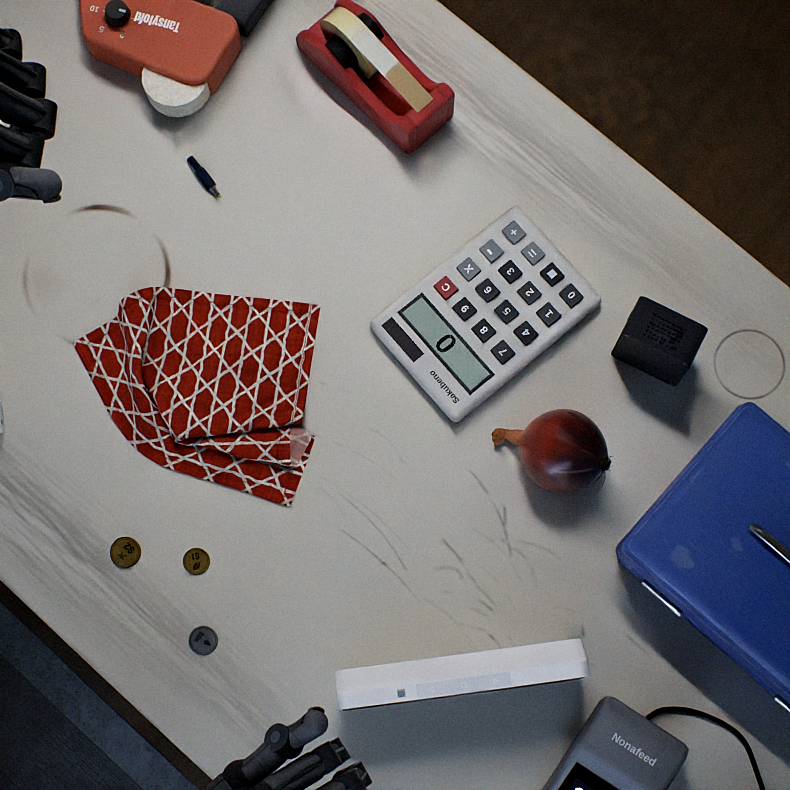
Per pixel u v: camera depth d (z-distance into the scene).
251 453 1.328
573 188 1.387
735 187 2.355
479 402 1.332
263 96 1.409
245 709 1.292
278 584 1.314
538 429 1.281
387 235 1.379
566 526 1.322
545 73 2.398
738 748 1.281
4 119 0.907
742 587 1.227
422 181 1.390
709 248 1.374
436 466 1.335
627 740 1.232
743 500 1.242
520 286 1.349
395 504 1.328
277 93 1.409
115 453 1.340
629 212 1.382
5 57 0.903
